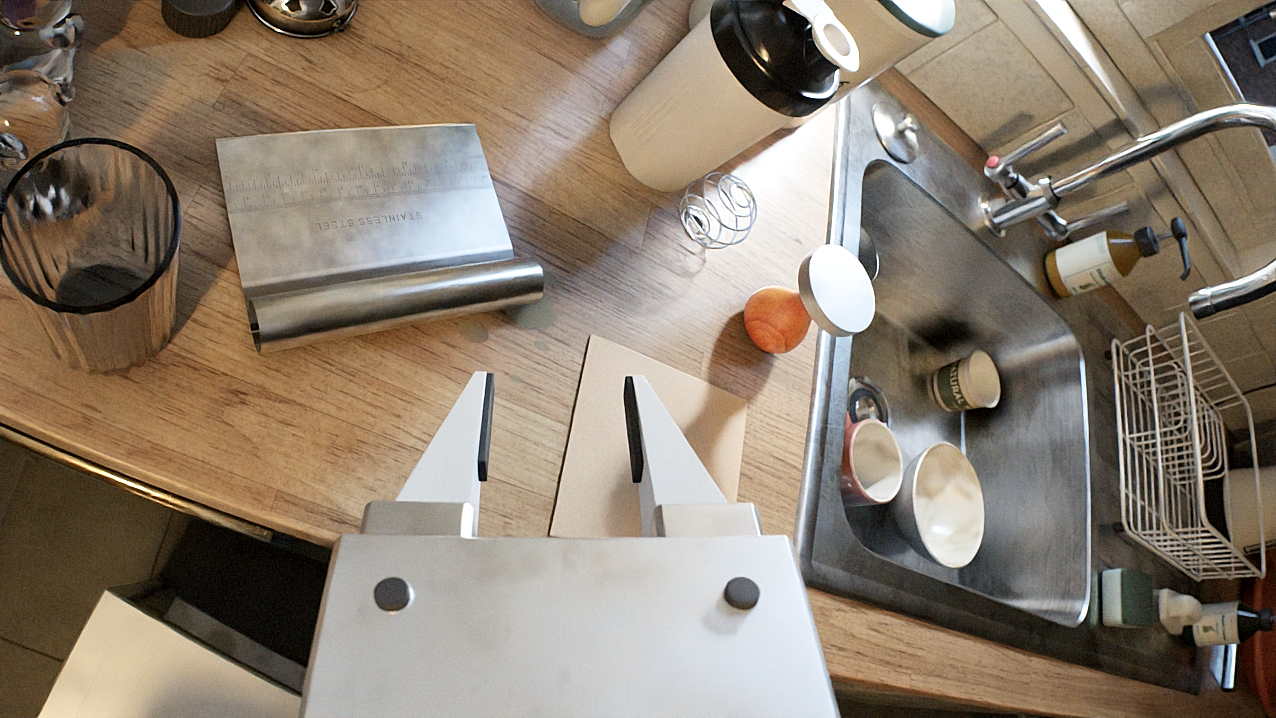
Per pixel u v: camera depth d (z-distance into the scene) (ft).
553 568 0.396
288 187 1.133
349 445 1.107
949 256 2.517
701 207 1.664
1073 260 2.569
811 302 1.415
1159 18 2.111
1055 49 2.144
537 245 1.391
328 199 1.169
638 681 0.349
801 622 0.384
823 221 1.913
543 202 1.422
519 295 1.261
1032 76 2.248
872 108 2.209
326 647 0.341
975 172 2.516
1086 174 2.160
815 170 1.952
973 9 2.078
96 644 1.204
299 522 1.035
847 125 2.087
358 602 0.364
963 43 2.212
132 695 1.218
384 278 1.130
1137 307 3.245
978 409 3.047
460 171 1.327
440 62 1.362
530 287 1.268
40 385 0.859
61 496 3.029
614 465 1.366
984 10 2.069
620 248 1.502
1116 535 2.608
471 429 0.551
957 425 3.043
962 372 2.864
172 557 3.285
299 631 3.558
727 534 0.471
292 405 1.070
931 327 2.929
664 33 1.750
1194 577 2.929
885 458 2.299
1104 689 2.305
